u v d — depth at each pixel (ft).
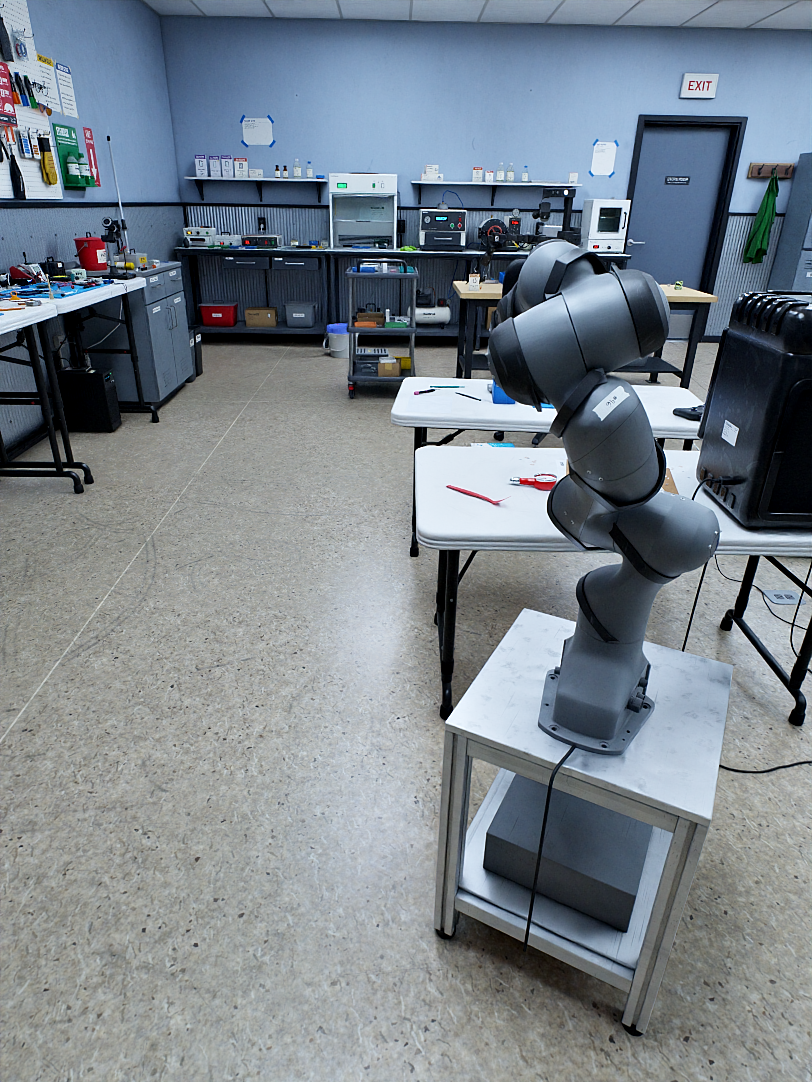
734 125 21.377
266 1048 3.823
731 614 7.512
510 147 21.487
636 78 20.698
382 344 22.857
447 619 6.009
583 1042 3.877
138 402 14.974
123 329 14.210
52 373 10.483
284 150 21.464
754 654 7.284
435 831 5.163
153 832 5.113
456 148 21.485
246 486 11.323
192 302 23.215
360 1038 3.877
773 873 4.885
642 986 3.720
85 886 4.704
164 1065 3.740
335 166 21.676
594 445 2.659
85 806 5.321
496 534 5.196
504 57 20.429
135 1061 3.755
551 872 4.045
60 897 4.627
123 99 17.338
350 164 21.655
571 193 13.810
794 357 4.644
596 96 20.897
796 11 18.370
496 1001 4.069
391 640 7.407
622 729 3.565
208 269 22.964
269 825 5.188
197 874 4.801
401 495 11.084
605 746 3.472
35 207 12.939
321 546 9.398
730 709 6.478
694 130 21.632
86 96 15.265
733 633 7.638
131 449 12.895
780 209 22.357
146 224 18.888
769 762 5.865
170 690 6.593
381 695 6.578
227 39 20.166
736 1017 4.010
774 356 4.784
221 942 4.365
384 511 10.498
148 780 5.569
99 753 5.831
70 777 5.584
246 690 6.612
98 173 15.906
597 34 20.197
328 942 4.376
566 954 3.913
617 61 20.501
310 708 6.392
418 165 21.686
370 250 21.005
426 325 23.118
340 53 20.346
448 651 6.155
